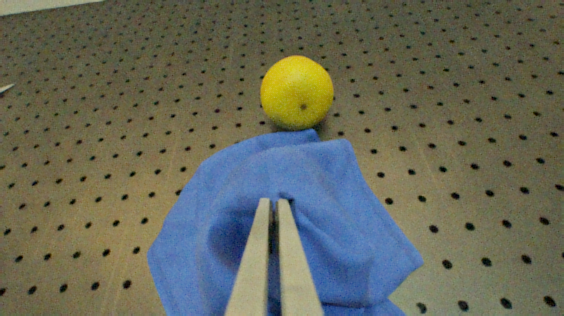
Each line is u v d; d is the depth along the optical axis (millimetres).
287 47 359
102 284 205
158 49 394
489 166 225
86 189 260
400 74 303
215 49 376
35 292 208
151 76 356
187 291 194
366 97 288
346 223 168
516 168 221
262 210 142
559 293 169
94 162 279
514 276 177
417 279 183
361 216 211
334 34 364
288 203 163
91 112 327
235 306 70
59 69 393
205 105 311
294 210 155
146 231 227
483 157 230
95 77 370
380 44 339
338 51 341
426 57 315
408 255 187
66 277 212
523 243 188
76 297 202
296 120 238
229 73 341
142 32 430
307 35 370
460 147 239
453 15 358
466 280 179
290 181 172
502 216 200
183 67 360
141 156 276
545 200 203
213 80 336
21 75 396
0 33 489
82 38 441
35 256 225
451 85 284
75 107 337
